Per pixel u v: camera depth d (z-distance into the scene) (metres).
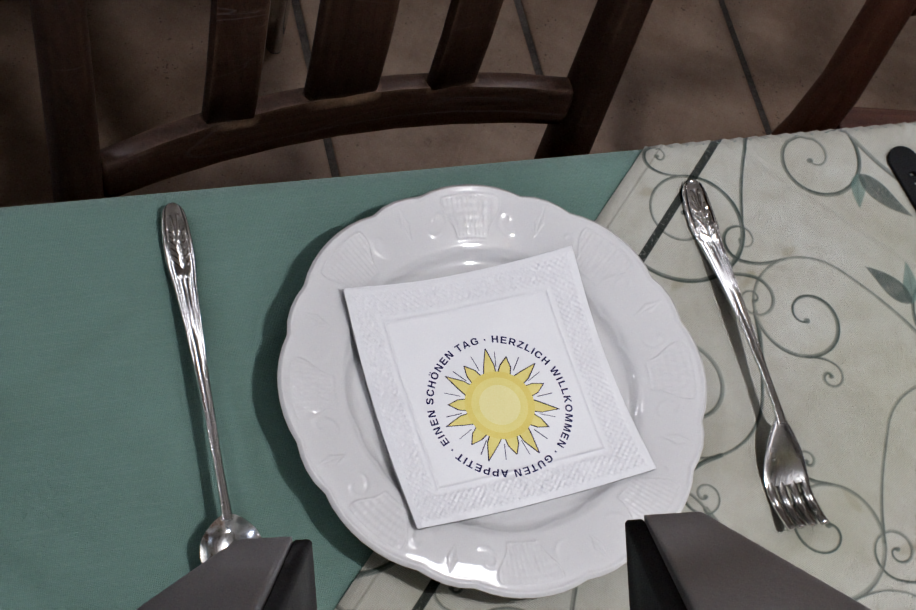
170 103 1.590
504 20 1.746
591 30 0.915
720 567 0.121
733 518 0.697
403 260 0.701
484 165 0.754
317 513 0.652
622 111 1.729
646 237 0.755
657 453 0.685
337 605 0.635
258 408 0.667
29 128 1.537
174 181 1.550
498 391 0.688
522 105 0.952
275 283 0.696
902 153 0.816
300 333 0.665
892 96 1.838
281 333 0.685
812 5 1.873
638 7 0.880
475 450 0.672
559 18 1.767
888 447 0.735
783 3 1.863
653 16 1.803
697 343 0.735
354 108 0.913
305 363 0.661
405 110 0.931
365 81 0.897
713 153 0.789
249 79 0.846
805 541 0.701
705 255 0.754
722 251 0.756
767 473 0.707
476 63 0.912
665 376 0.704
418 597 0.645
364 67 0.882
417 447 0.665
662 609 0.115
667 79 1.765
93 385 0.653
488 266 0.719
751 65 1.806
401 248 0.702
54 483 0.630
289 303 0.693
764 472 0.707
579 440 0.687
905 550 0.712
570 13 1.774
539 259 0.717
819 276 0.770
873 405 0.743
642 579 0.129
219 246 0.697
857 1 1.894
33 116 1.544
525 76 0.947
